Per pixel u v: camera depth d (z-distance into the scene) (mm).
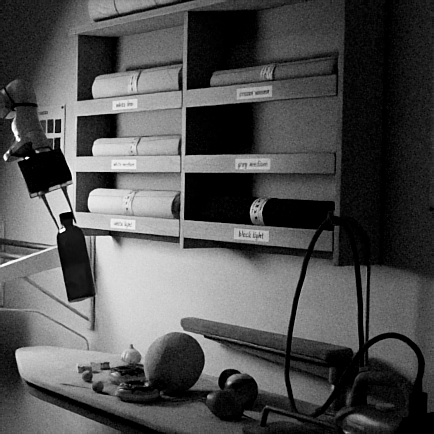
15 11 3666
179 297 2847
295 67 2303
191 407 2266
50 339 3466
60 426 3412
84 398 2369
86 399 2362
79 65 3034
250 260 2592
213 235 2488
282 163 2279
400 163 2179
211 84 2553
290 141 2444
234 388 2253
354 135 2151
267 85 2319
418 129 2138
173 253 2870
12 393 3705
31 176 2407
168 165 2643
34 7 3546
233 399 2154
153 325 2954
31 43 3567
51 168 2402
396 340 2192
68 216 2373
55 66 3425
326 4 2341
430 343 2115
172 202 2684
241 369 2625
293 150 2436
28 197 3592
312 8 2379
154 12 2668
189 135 2591
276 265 2510
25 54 3604
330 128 2333
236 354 2641
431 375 2114
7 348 3737
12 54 3688
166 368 2348
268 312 2536
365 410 1989
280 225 2347
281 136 2471
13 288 3693
